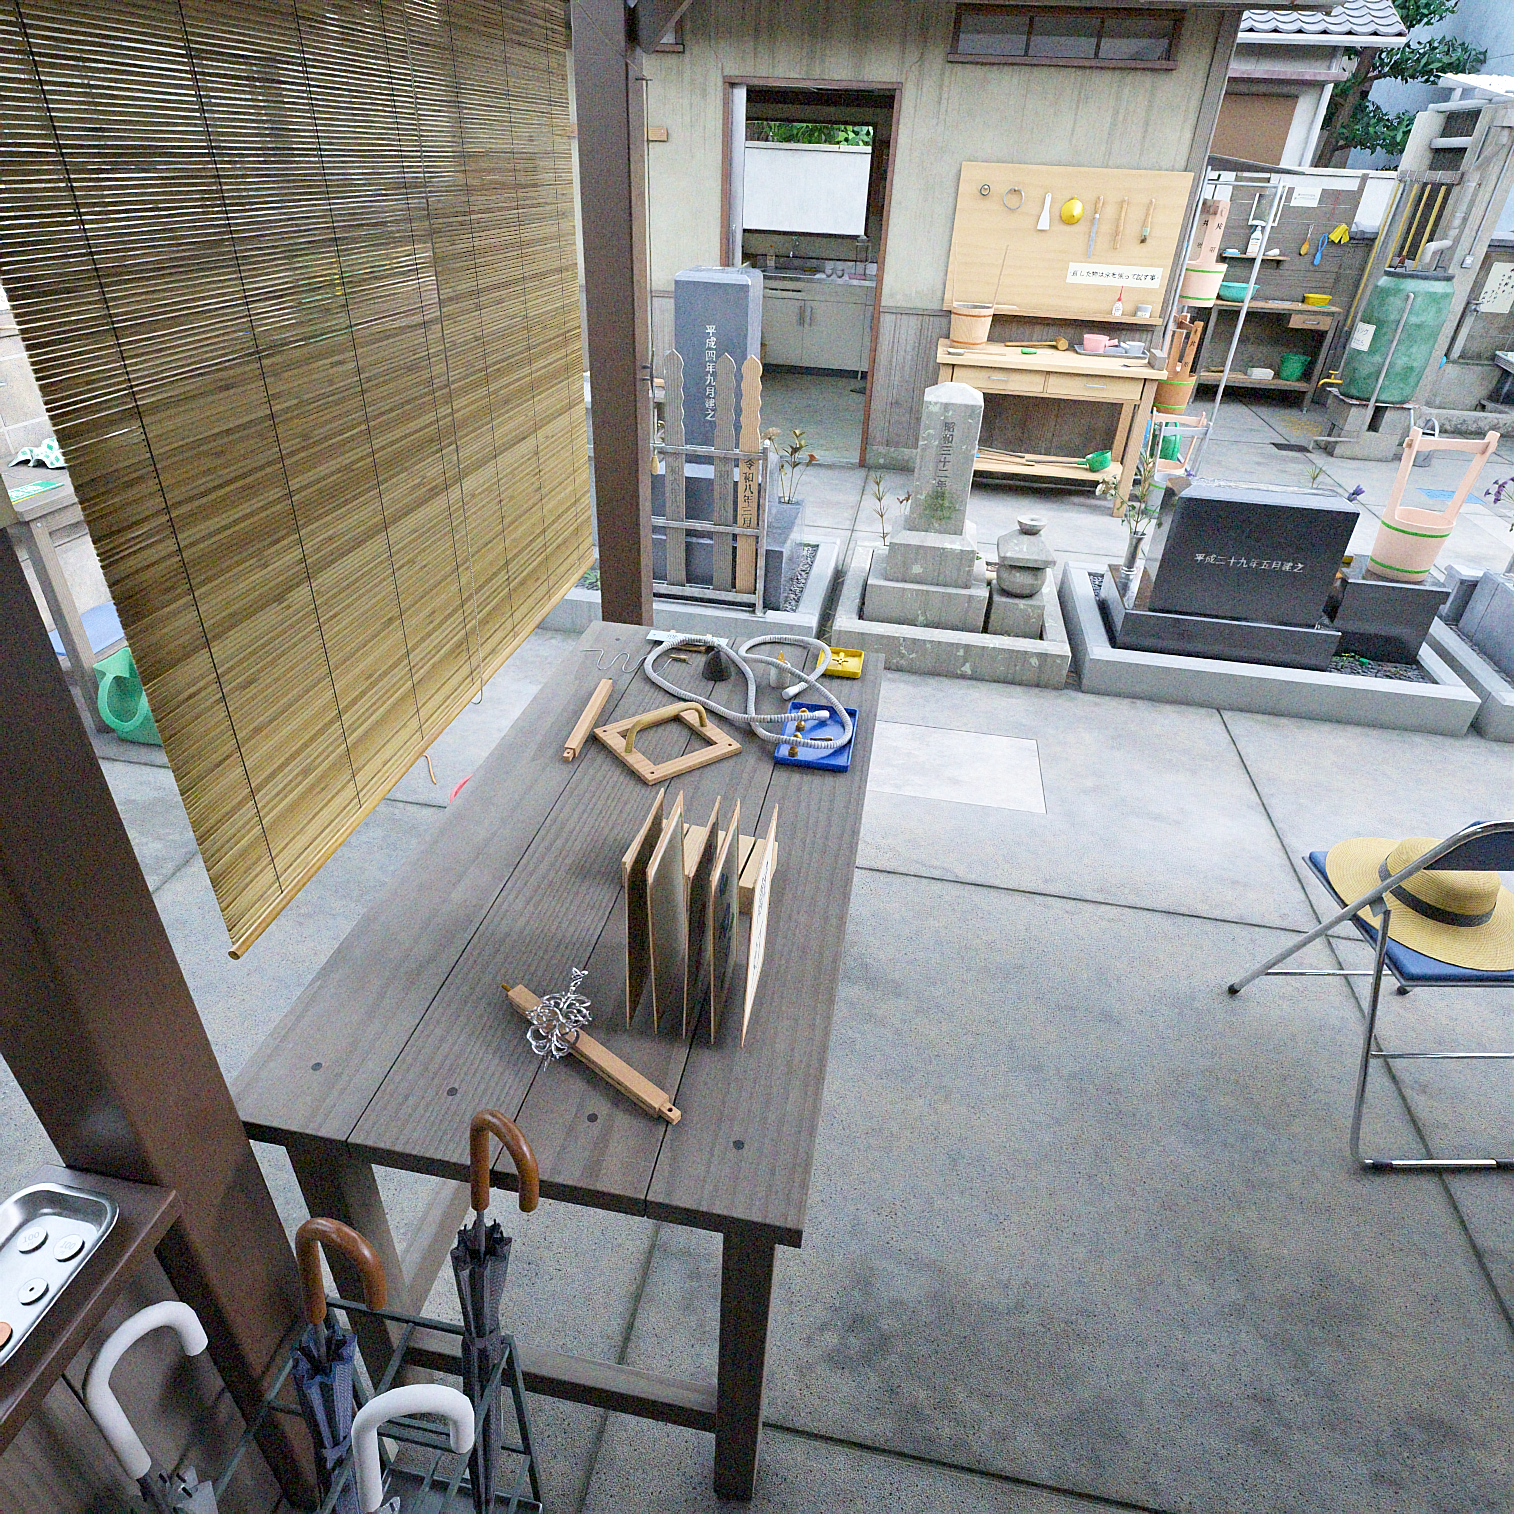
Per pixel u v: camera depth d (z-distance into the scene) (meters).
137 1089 0.835
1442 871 1.875
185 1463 1.045
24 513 2.649
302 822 1.112
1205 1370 1.584
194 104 0.816
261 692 1.004
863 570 4.139
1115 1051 2.148
